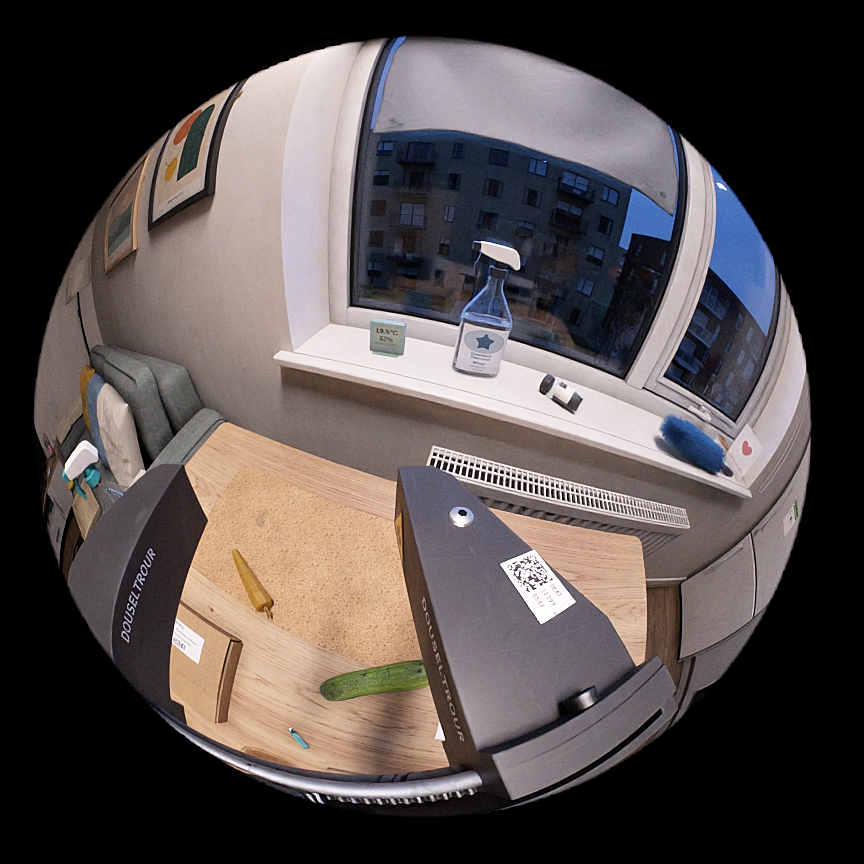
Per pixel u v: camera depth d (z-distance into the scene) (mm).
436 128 301
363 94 231
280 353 560
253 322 536
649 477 530
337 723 191
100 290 556
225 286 479
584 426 499
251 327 548
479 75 160
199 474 442
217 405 827
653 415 582
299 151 282
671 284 363
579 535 455
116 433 436
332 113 261
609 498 545
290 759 105
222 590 300
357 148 361
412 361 582
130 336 735
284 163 274
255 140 220
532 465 612
